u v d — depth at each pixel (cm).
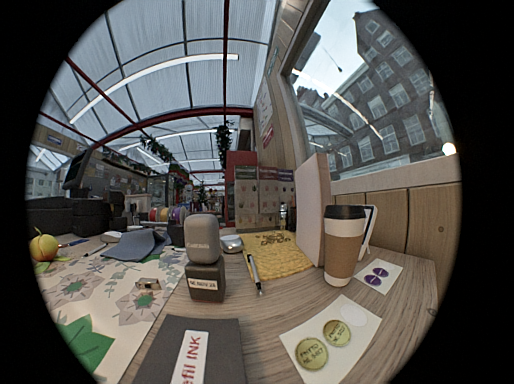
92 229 17.0
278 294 11.5
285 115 58.8
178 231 27.8
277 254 23.0
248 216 53.6
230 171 108.5
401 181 8.3
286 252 23.4
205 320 6.5
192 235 10.6
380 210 14.0
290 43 30.4
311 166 17.8
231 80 107.2
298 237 25.9
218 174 701.3
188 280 10.1
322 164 15.5
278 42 39.6
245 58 82.5
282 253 23.1
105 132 90.7
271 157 90.0
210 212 235.2
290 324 6.7
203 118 185.6
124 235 20.3
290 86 53.7
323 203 15.3
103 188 144.5
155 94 93.9
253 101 136.5
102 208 23.1
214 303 10.3
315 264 15.5
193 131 209.3
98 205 20.9
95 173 114.8
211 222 11.2
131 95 75.7
